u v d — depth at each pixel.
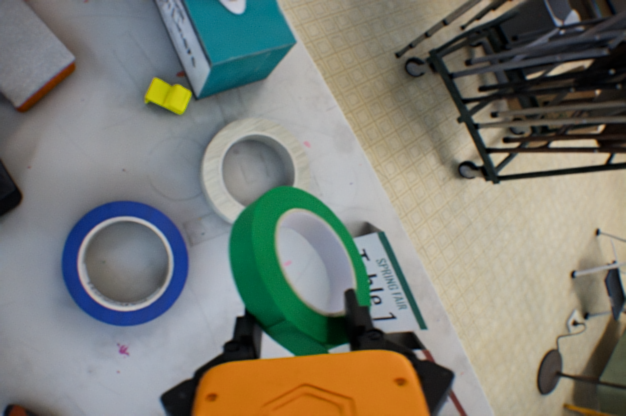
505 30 1.566
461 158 1.555
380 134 1.380
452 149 1.537
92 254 0.315
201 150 0.367
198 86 0.344
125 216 0.310
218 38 0.297
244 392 0.152
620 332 2.193
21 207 0.291
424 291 0.468
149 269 0.335
